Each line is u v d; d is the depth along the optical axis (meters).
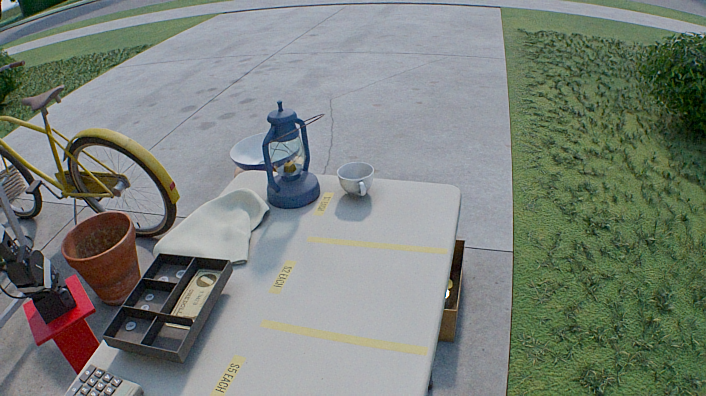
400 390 0.713
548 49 4.776
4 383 1.567
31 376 1.611
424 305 0.859
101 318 1.898
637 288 1.813
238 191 1.143
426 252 0.980
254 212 1.127
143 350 0.746
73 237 1.901
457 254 1.961
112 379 0.727
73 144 1.989
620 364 1.502
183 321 0.780
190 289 0.881
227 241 1.033
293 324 0.843
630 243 2.038
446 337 1.693
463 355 1.648
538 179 2.582
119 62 5.896
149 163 1.950
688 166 2.600
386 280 0.921
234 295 0.914
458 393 1.517
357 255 0.989
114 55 6.364
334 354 0.782
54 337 0.961
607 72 4.104
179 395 0.720
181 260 0.940
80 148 2.001
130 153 1.932
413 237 1.024
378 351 0.781
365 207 1.130
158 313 0.783
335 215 1.112
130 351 0.761
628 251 2.001
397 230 1.048
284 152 1.969
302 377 0.746
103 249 2.040
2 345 1.749
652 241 2.035
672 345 1.530
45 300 0.924
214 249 1.008
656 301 1.722
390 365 0.755
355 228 1.065
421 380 0.725
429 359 0.760
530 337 1.687
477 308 1.829
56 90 1.818
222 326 0.847
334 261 0.979
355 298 0.888
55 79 5.812
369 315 0.850
